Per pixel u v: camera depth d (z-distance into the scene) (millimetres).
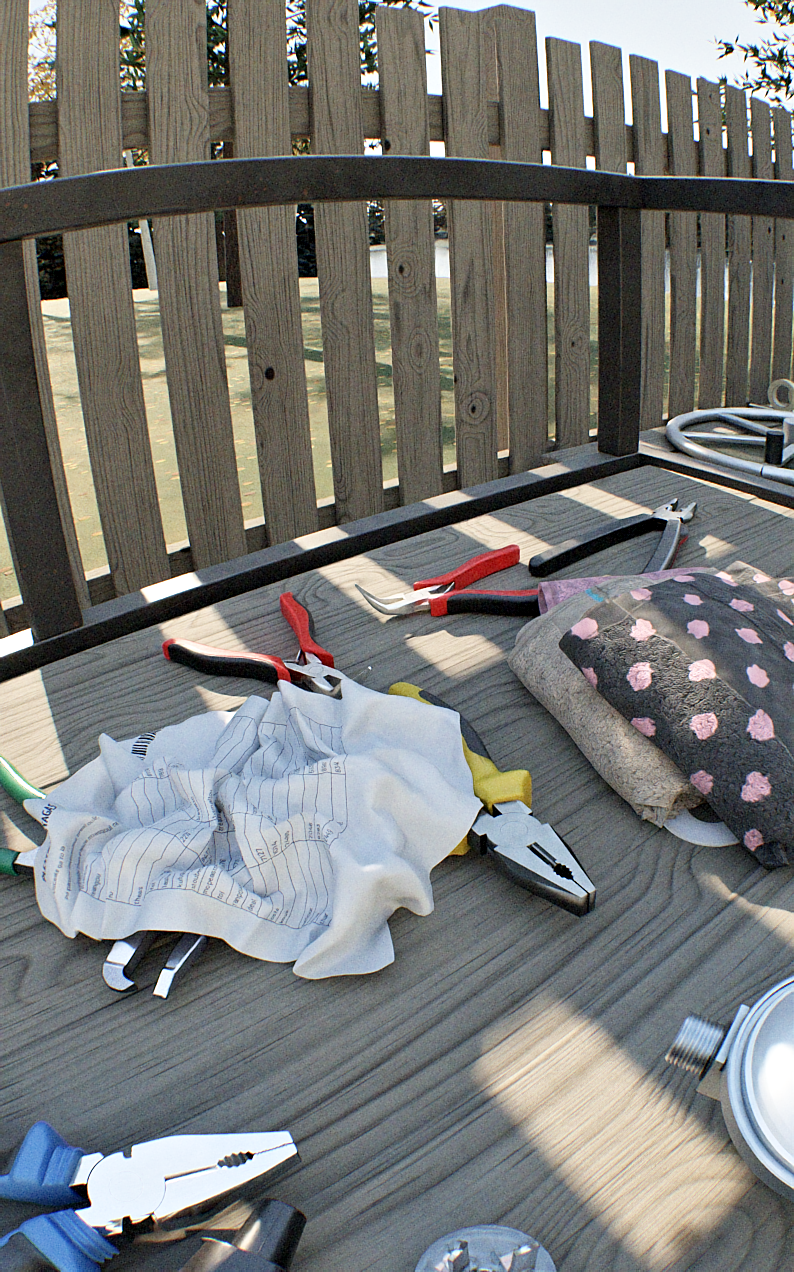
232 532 1189
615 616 362
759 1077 172
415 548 634
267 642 507
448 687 455
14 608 1022
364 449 1286
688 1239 176
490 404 1419
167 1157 190
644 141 1417
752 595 376
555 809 361
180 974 268
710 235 1649
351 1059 248
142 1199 176
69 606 507
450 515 694
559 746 404
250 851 292
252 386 1129
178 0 794
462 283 1283
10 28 678
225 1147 195
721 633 346
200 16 825
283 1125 224
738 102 1555
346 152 1057
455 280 1273
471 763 357
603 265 734
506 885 321
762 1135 160
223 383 1091
